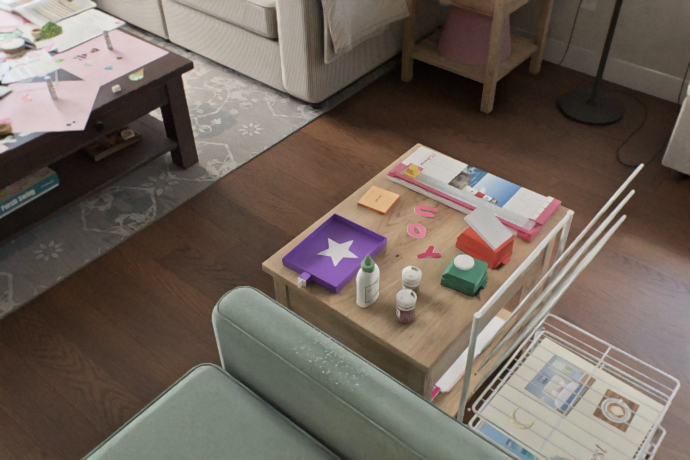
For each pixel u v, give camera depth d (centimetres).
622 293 220.2
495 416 156.4
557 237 240.0
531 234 154.5
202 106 304.5
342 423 124.3
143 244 239.2
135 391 194.0
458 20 295.6
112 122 233.3
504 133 288.1
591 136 285.8
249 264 231.4
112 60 244.3
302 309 155.4
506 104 305.0
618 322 211.2
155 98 243.3
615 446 150.7
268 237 241.4
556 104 304.5
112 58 245.4
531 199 165.7
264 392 140.9
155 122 271.4
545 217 159.9
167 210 251.9
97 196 257.9
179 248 237.6
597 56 315.9
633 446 150.7
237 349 138.0
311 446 131.7
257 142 283.5
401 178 171.3
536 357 160.8
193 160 270.2
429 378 138.8
